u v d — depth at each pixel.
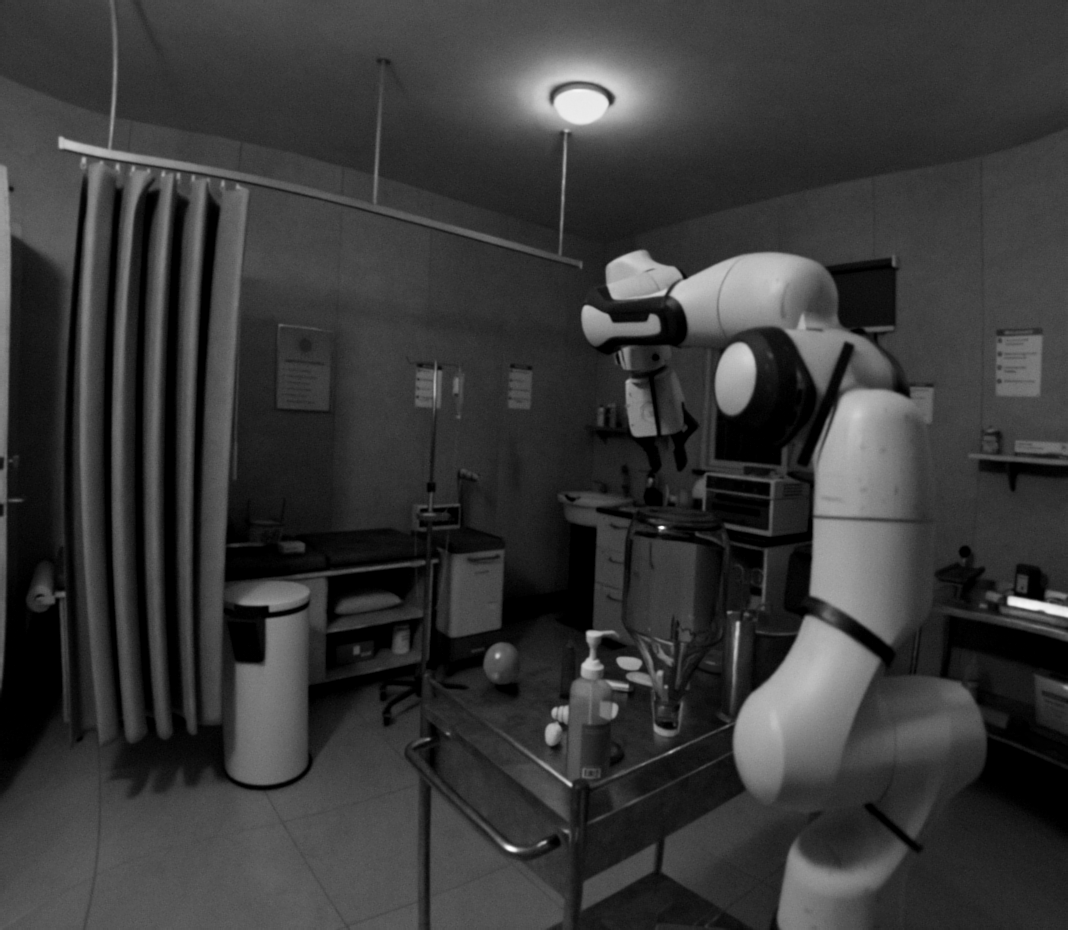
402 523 4.014
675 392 1.083
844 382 0.596
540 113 2.913
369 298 3.801
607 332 0.937
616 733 1.096
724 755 1.032
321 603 3.087
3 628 1.963
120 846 1.874
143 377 2.074
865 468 0.532
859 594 0.524
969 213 2.852
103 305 1.894
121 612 1.912
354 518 3.813
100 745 1.871
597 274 4.966
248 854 1.923
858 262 3.303
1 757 2.347
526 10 2.129
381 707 3.135
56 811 2.035
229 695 2.330
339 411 3.721
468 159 3.481
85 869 1.796
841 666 0.518
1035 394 2.625
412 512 3.896
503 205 4.197
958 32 1.977
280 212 3.449
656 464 1.161
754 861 2.044
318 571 3.079
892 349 3.214
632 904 1.451
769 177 3.473
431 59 2.481
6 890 1.785
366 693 3.284
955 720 0.517
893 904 0.512
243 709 2.311
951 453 2.961
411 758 1.065
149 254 2.051
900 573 0.513
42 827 1.973
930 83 2.258
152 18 2.110
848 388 0.591
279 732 2.356
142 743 2.510
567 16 2.153
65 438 1.901
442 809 2.323
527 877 1.967
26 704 2.720
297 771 2.427
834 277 3.451
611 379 4.880
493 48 2.388
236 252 2.112
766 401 0.591
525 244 4.509
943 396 2.996
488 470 4.409
